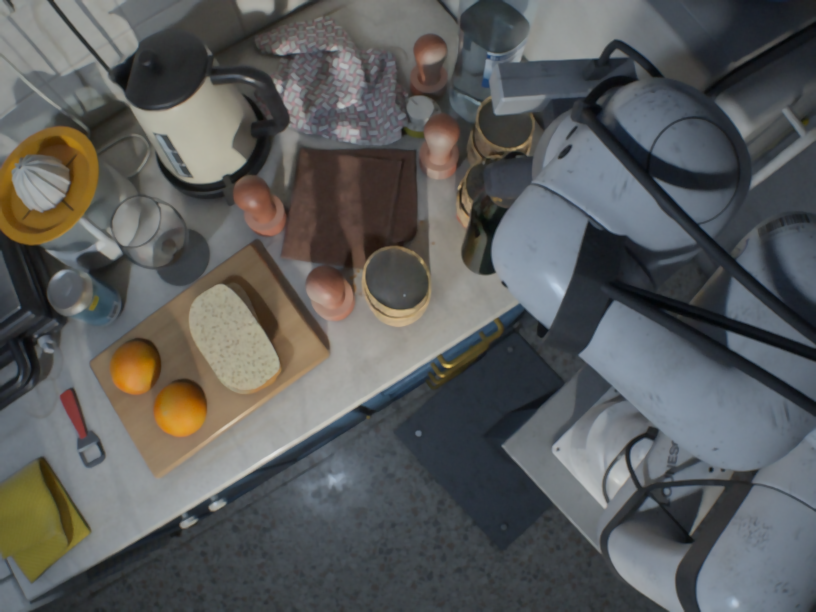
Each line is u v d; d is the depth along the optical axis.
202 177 0.800
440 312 0.811
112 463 0.763
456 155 0.832
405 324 0.793
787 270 0.218
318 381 0.790
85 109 0.825
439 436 1.617
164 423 0.727
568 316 0.226
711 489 0.474
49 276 0.796
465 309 0.812
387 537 1.568
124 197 0.785
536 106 0.345
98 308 0.741
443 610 1.523
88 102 0.817
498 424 1.564
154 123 0.675
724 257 0.193
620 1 0.564
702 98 0.215
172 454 0.747
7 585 0.718
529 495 1.580
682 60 0.536
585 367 0.778
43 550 0.714
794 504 0.289
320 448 1.622
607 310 0.223
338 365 0.795
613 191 0.221
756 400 0.212
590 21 0.631
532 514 1.569
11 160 0.697
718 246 0.195
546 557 1.555
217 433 0.756
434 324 0.807
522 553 1.558
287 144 0.867
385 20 0.917
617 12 0.580
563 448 0.749
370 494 1.595
